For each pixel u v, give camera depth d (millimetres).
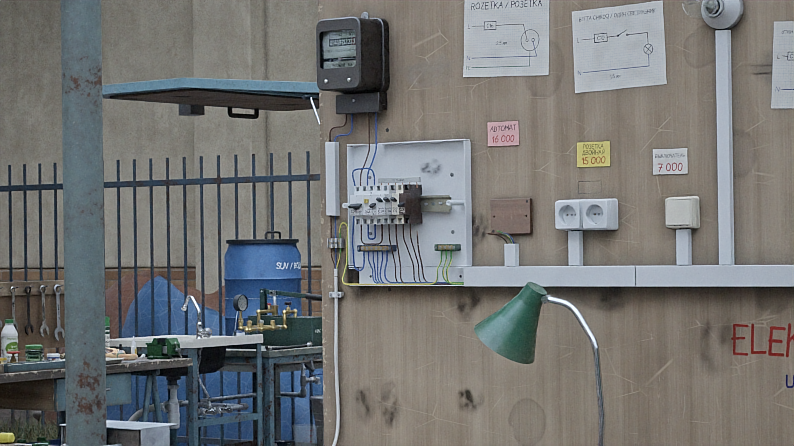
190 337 9663
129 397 8693
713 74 3937
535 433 4160
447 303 4280
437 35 4294
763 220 3878
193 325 12480
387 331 4366
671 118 3987
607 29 4066
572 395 4111
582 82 4097
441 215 4285
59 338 9150
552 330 4137
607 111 4067
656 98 4005
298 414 11708
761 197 3880
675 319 3982
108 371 8570
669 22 3990
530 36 4166
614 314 4058
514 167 4188
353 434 4416
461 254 4257
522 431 4177
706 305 3945
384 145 4367
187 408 11557
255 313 10485
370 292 4391
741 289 3904
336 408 4429
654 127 4008
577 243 4087
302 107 7695
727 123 3903
